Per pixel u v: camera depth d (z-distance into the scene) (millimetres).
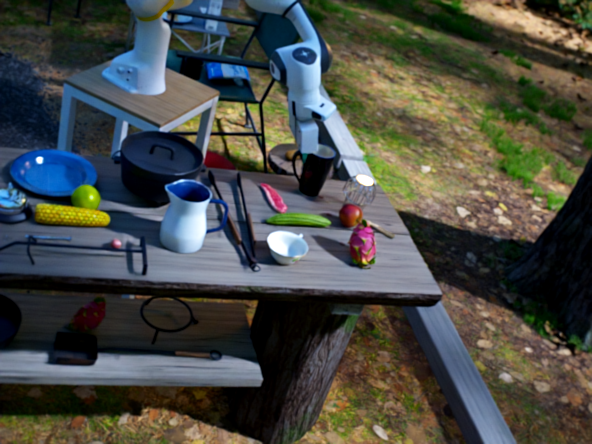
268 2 2062
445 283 3471
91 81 2486
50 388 2378
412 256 2140
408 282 2028
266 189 2212
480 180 4476
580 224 3350
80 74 2507
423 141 4727
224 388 2578
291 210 2173
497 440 2589
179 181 1855
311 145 2096
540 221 4243
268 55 3713
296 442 2465
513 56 6665
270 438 2413
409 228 3796
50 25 4705
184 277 1799
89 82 2476
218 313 2401
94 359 2089
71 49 4492
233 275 1855
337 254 2050
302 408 2361
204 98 2600
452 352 2929
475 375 2850
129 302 2332
